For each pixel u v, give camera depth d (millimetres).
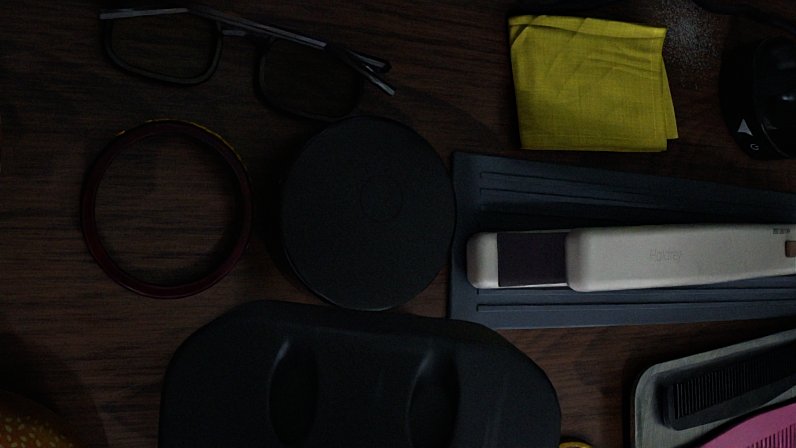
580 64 430
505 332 411
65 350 311
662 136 456
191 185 339
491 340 100
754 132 483
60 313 311
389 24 387
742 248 417
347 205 338
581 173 435
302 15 366
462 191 398
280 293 356
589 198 436
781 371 511
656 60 457
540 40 415
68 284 313
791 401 525
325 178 334
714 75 498
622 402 448
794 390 527
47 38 312
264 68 352
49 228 310
